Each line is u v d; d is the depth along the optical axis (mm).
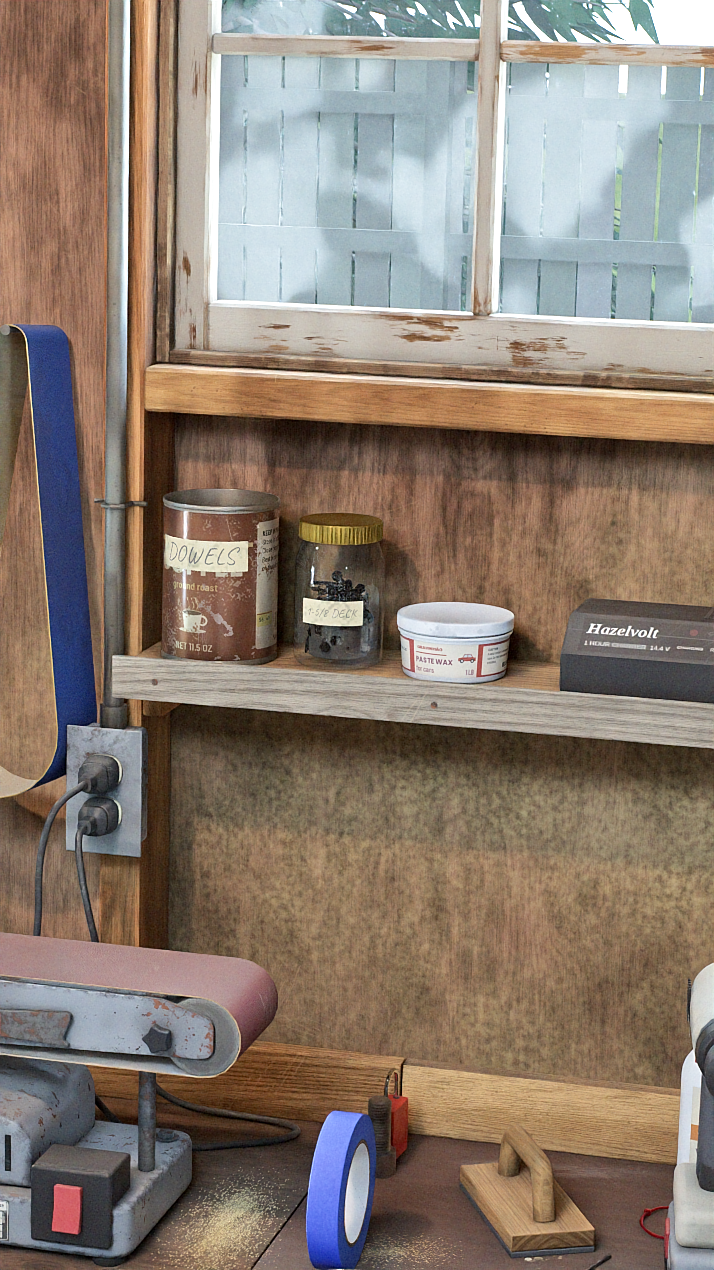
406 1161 2539
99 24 2597
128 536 2588
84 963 2353
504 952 2663
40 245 2651
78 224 2638
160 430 2611
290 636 2659
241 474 2642
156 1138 2438
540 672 2555
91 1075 2461
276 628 2580
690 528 2545
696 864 2601
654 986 2632
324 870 2694
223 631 2535
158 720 2669
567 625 2466
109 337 2531
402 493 2606
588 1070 2664
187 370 2545
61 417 2619
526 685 2503
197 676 2508
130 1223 2308
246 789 2699
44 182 2638
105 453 2556
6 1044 2354
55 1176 2296
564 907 2640
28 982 2318
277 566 2568
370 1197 2356
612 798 2609
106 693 2595
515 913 2653
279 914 2714
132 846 2598
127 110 2495
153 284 2563
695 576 2552
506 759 2628
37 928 2539
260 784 2694
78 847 2524
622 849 2616
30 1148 2324
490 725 2448
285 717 2675
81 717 2632
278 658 2585
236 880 2719
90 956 2370
